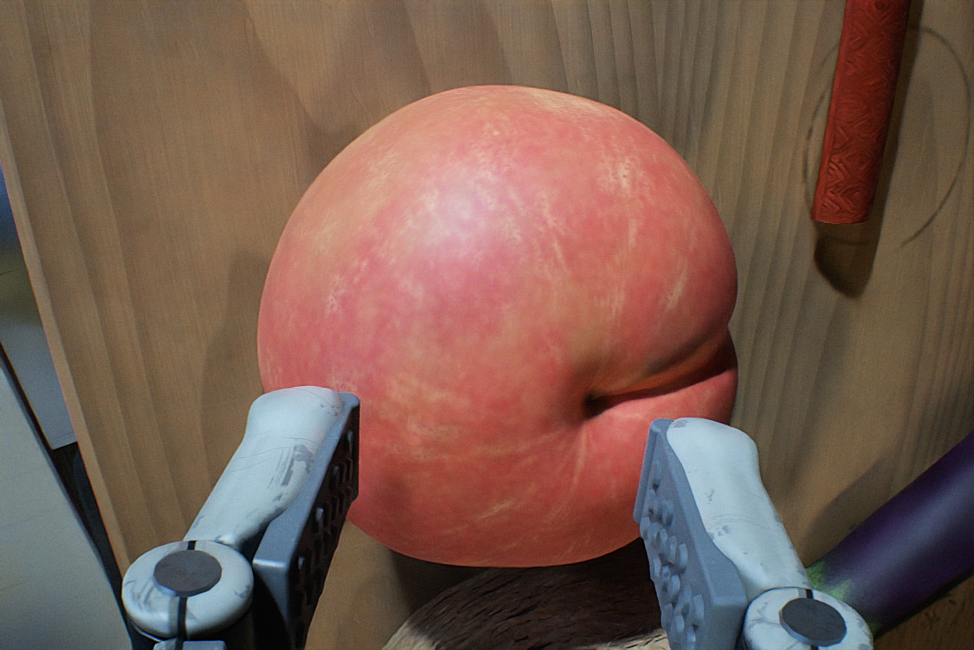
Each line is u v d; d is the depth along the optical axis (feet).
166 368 0.577
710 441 0.347
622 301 0.402
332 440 0.336
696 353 0.435
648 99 0.645
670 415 0.438
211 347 0.584
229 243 0.563
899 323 0.857
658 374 0.428
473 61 0.582
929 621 1.128
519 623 0.564
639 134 0.435
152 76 0.505
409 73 0.568
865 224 0.785
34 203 0.504
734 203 0.714
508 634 0.558
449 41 0.570
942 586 0.857
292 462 0.314
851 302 0.816
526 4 0.581
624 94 0.636
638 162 0.415
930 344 0.892
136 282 0.548
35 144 0.492
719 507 0.308
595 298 0.397
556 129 0.417
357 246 0.408
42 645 1.211
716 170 0.694
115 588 0.956
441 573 0.739
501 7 0.575
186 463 0.608
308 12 0.528
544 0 0.584
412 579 0.729
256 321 0.590
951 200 0.823
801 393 0.835
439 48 0.569
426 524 0.432
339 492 0.348
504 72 0.593
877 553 0.868
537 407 0.401
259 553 0.271
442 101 0.448
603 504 0.438
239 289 0.577
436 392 0.391
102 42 0.487
